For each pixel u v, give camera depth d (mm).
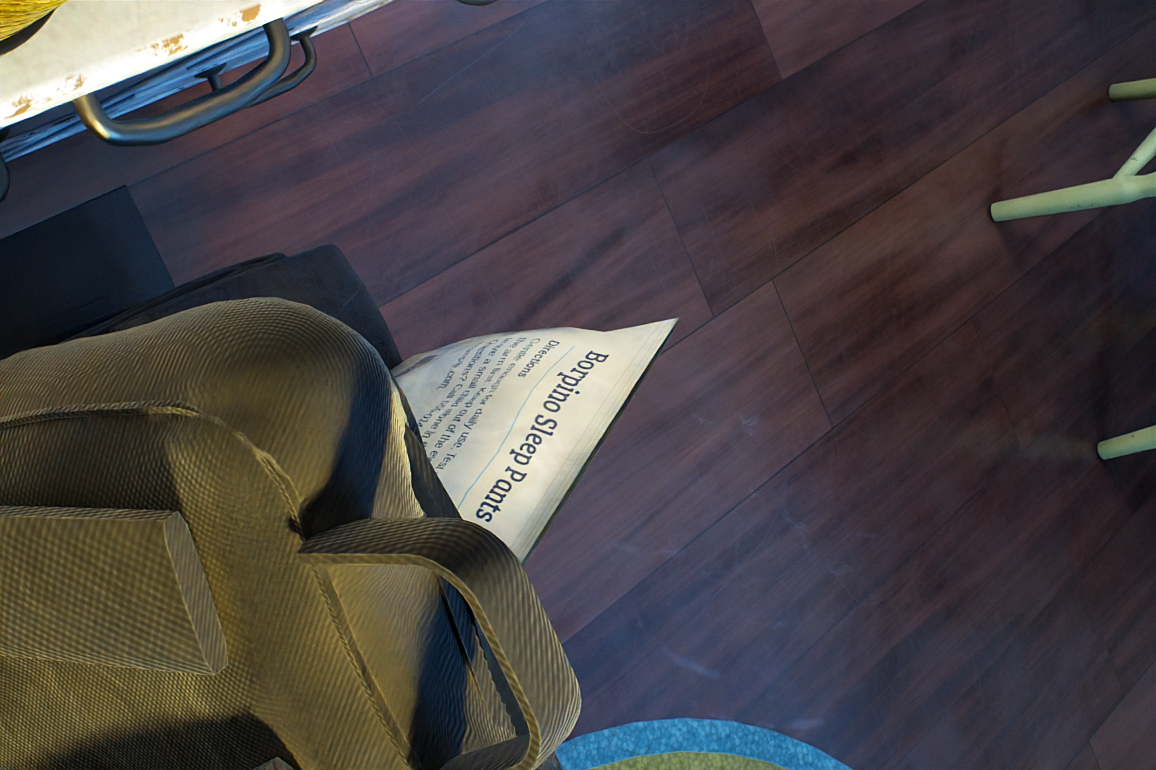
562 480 754
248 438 548
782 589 1959
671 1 1945
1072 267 2412
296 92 1605
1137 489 2459
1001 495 2247
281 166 1586
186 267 1511
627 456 1826
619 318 1840
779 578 1958
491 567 524
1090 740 2318
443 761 582
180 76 1133
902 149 2190
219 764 612
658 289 1883
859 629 2038
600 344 807
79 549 569
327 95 1627
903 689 2078
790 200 2040
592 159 1840
